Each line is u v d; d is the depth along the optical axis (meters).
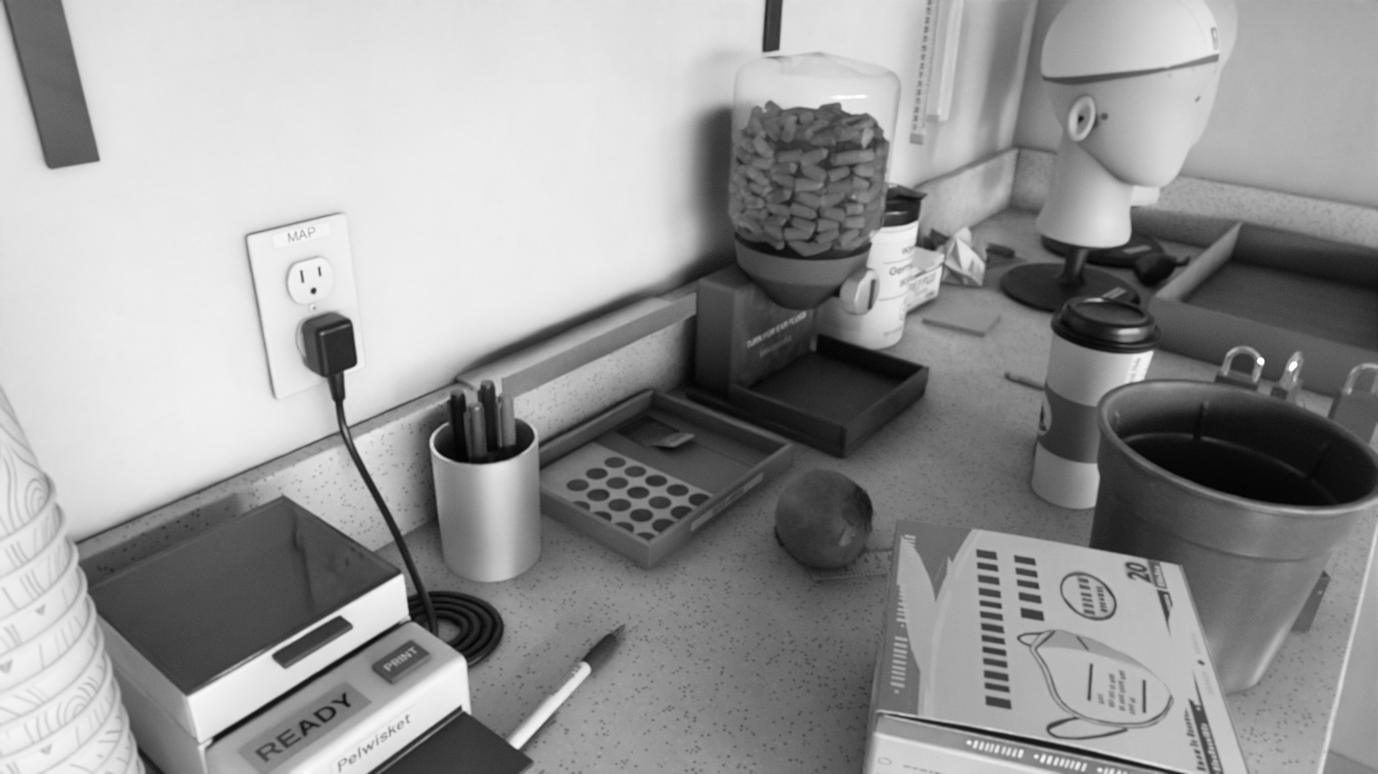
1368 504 0.541
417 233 0.697
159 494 0.600
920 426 0.935
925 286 1.206
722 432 0.900
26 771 0.395
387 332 0.703
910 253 1.058
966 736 0.440
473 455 0.671
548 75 0.752
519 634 0.654
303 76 0.593
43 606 0.383
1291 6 1.317
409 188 0.680
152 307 0.562
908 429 0.929
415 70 0.655
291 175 0.606
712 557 0.738
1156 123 1.087
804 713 0.599
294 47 0.583
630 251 0.897
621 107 0.829
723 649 0.648
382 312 0.694
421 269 0.710
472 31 0.682
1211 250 1.276
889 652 0.483
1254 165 1.408
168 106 0.536
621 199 0.865
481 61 0.696
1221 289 1.300
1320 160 1.356
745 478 0.801
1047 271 1.295
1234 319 1.057
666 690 0.612
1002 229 1.523
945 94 1.191
